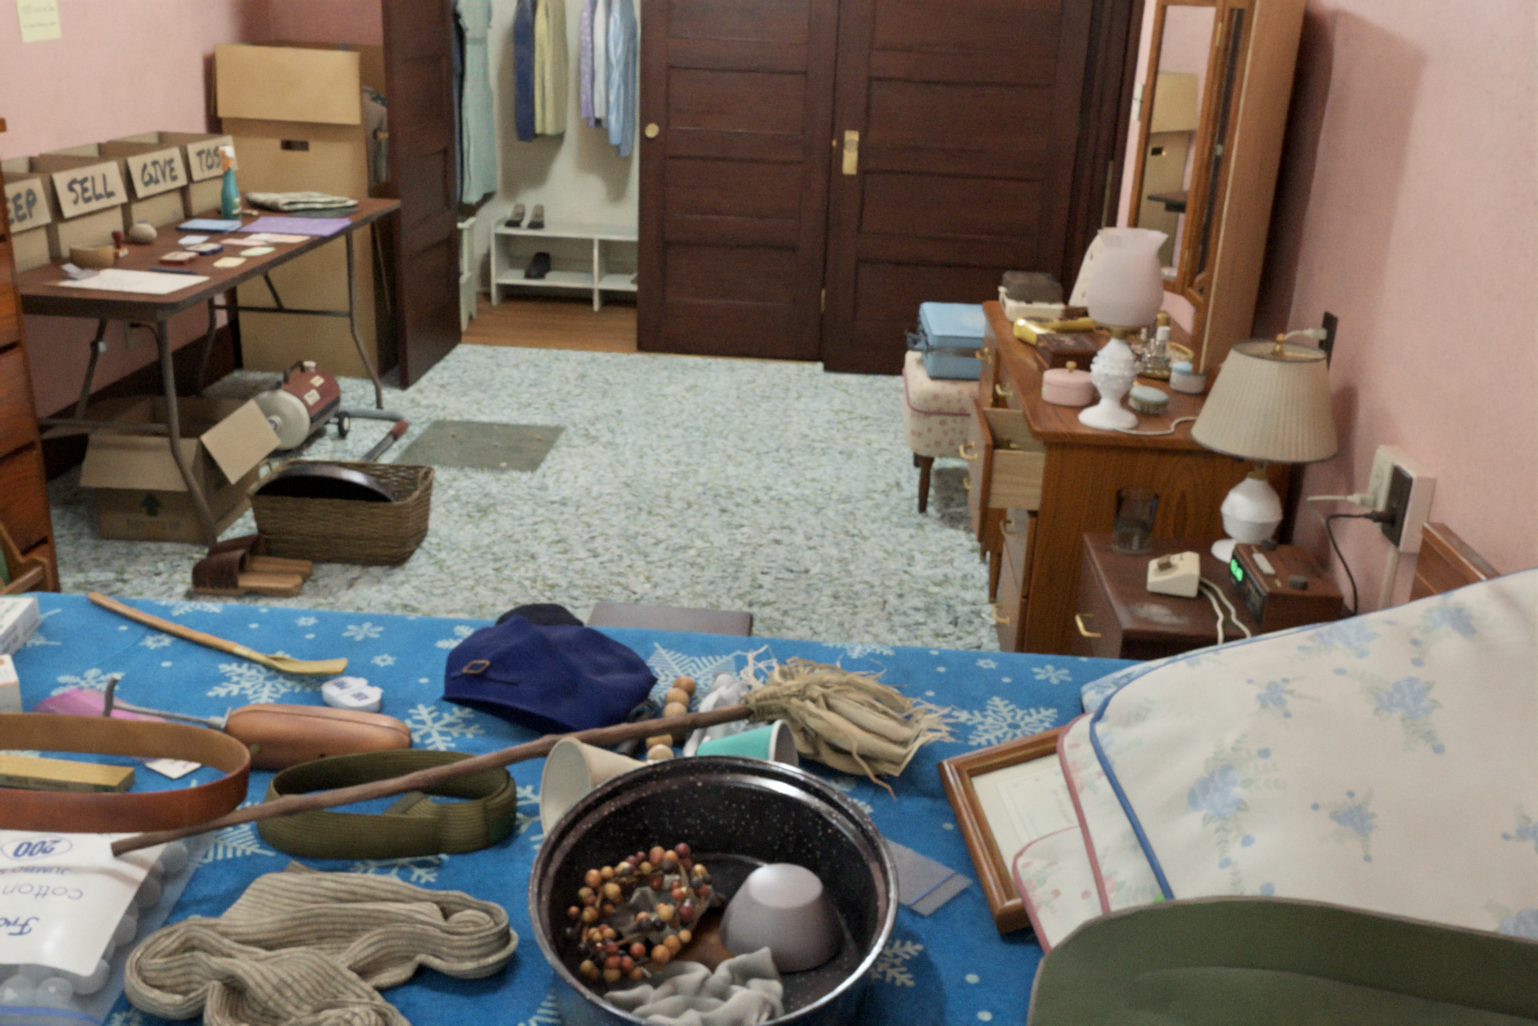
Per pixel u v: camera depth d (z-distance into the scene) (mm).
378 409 5190
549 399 5555
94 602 2065
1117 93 5733
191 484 3822
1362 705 1112
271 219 4610
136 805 1365
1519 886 991
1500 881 996
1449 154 2213
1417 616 1170
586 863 1423
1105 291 2704
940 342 4302
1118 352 2769
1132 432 2766
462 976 1317
